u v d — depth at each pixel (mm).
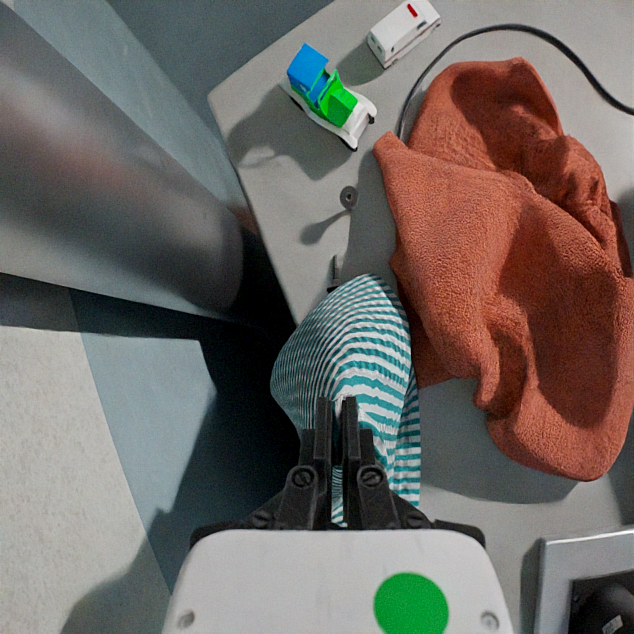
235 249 392
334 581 104
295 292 383
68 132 162
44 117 146
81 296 294
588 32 344
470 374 302
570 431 298
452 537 116
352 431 168
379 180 375
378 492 143
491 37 362
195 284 335
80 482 221
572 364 280
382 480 151
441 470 353
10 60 124
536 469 338
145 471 289
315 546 116
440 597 97
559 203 300
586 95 343
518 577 335
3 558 151
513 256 309
